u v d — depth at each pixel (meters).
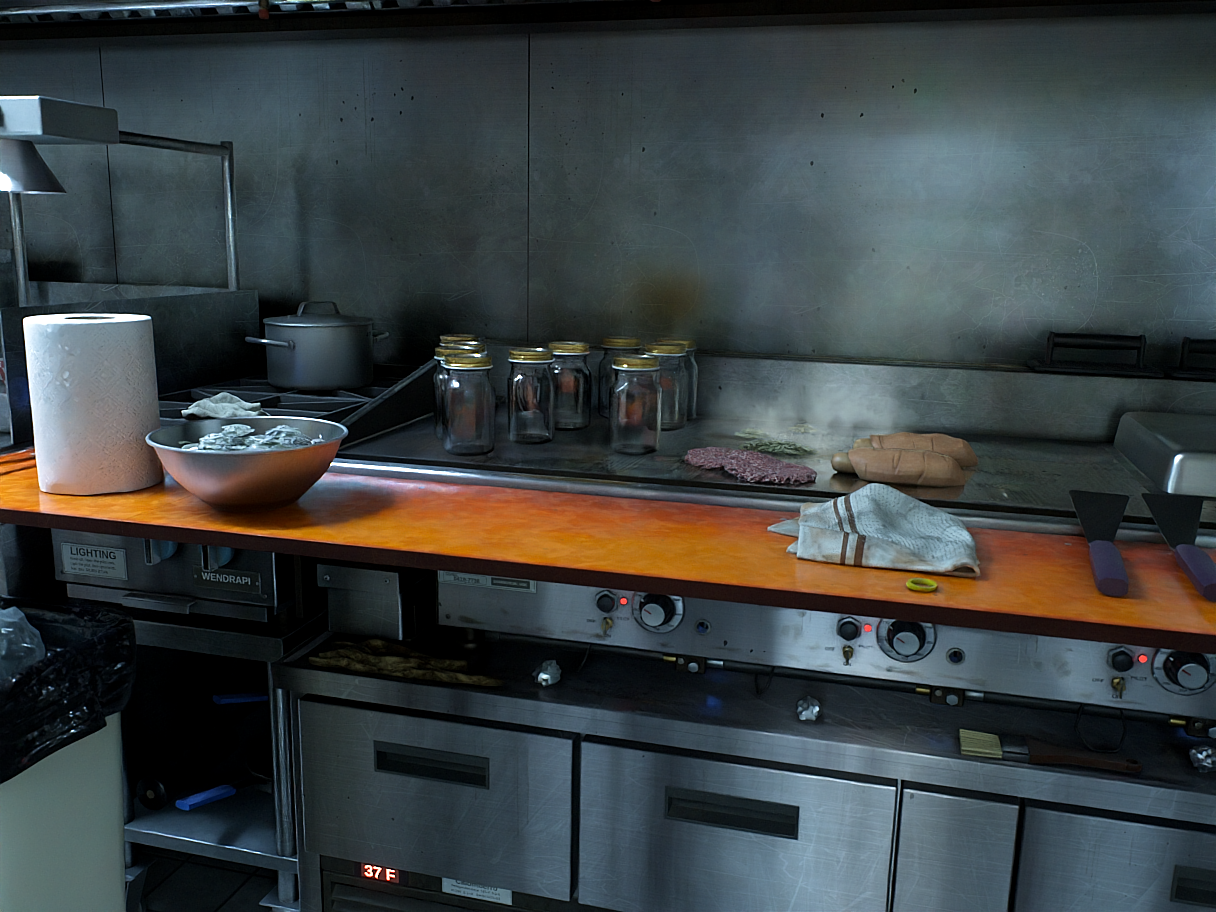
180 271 2.379
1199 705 1.291
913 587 1.041
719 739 1.352
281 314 2.333
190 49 2.265
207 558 1.548
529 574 1.108
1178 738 1.352
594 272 2.128
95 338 1.309
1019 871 1.282
